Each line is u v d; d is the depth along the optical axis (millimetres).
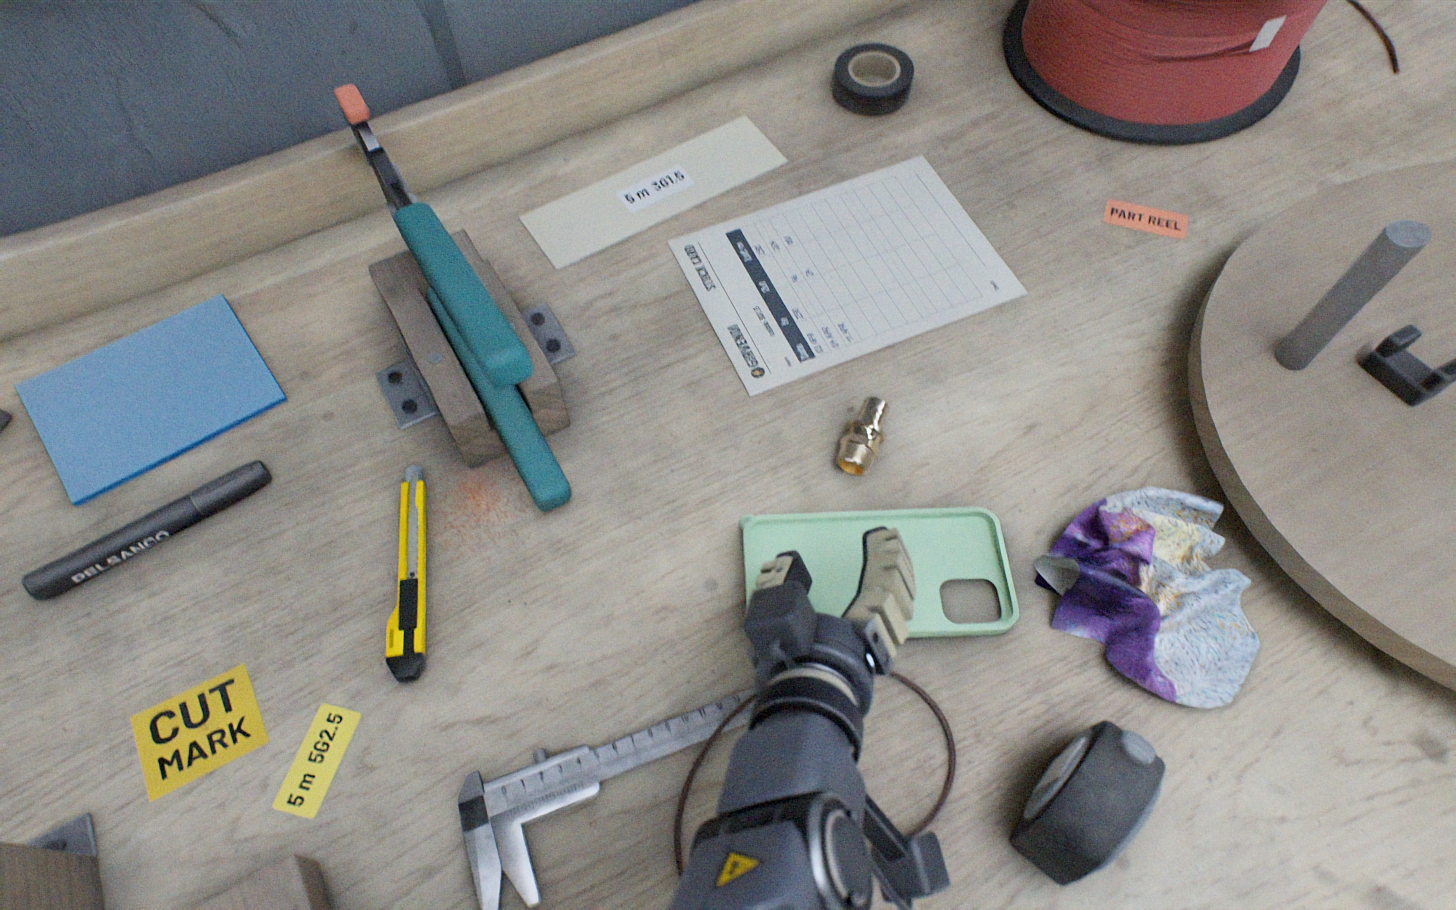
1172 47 674
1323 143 721
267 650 540
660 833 486
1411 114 731
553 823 490
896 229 689
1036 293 658
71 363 636
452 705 522
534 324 649
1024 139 733
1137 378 621
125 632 547
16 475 600
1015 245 680
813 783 327
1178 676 512
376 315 660
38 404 620
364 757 509
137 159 620
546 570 561
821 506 578
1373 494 524
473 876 474
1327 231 618
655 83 745
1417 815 488
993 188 709
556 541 570
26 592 561
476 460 590
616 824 489
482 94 681
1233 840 481
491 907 466
